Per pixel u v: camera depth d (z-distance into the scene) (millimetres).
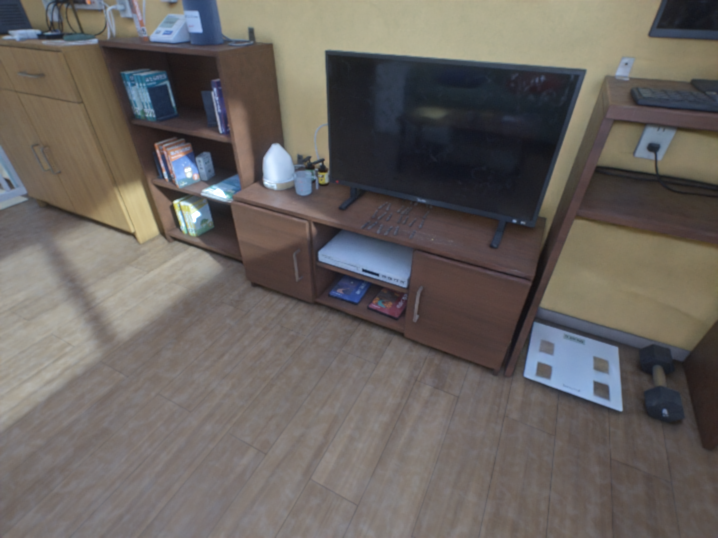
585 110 1109
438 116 1094
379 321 1436
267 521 946
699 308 1261
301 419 1174
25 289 1667
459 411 1202
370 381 1291
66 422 1157
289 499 988
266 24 1413
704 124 711
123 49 1515
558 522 952
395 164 1239
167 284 1706
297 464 1062
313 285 1493
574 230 1308
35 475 1030
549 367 1315
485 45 1135
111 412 1186
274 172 1436
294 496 994
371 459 1075
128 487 1008
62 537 914
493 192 1141
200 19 1292
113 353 1379
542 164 1037
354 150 1280
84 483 1015
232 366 1337
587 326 1473
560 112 953
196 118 1631
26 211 2251
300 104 1531
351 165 1317
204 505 974
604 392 1235
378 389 1266
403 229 1237
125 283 1709
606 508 979
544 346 1394
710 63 941
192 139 1890
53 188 2043
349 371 1325
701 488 1021
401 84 1093
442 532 931
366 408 1207
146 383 1275
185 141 1893
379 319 1440
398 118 1151
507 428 1157
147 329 1478
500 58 1136
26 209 2272
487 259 1102
